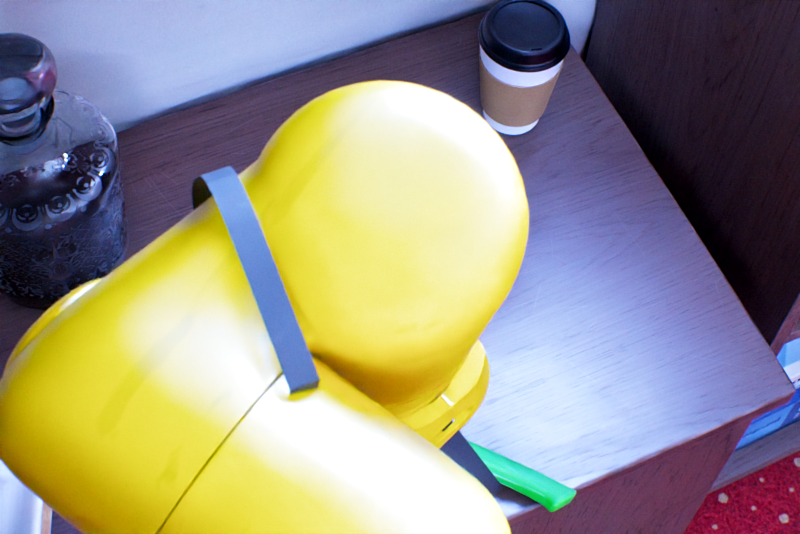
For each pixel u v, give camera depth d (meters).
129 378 0.341
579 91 1.120
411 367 0.385
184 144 1.075
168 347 0.345
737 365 0.997
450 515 0.346
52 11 0.959
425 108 0.368
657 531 1.197
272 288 0.351
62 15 0.966
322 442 0.345
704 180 1.156
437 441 0.524
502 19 1.017
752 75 1.028
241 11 1.048
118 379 0.341
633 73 1.209
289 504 0.337
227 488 0.337
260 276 0.351
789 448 1.472
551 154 1.086
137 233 1.032
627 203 1.066
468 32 1.146
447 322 0.359
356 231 0.357
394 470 0.348
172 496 0.338
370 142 0.363
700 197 1.173
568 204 1.063
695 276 1.035
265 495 0.337
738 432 1.053
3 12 0.938
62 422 0.342
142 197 1.048
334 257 0.355
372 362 0.373
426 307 0.356
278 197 0.360
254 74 1.117
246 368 0.349
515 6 1.025
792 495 1.538
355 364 0.380
